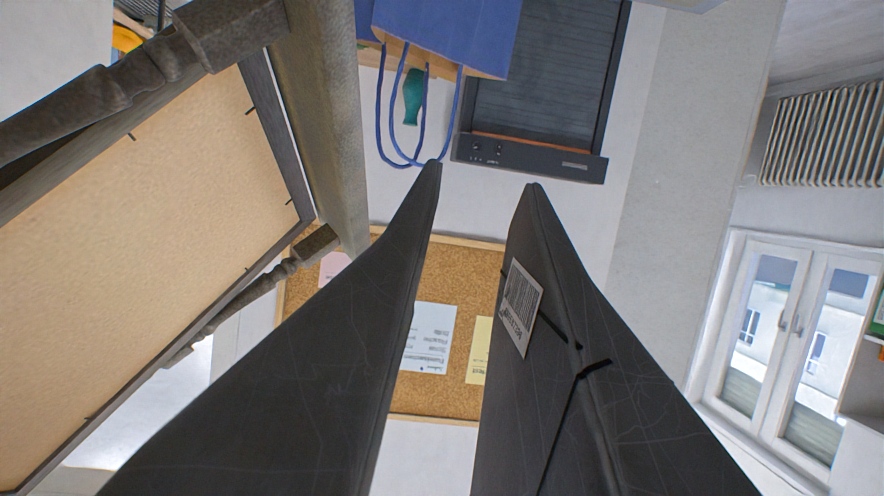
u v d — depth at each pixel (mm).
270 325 1300
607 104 1205
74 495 1323
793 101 3001
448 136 393
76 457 2724
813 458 2834
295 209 252
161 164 154
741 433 3312
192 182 172
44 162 119
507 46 396
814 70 2892
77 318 170
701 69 1362
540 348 67
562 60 1177
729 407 3451
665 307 1485
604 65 1193
